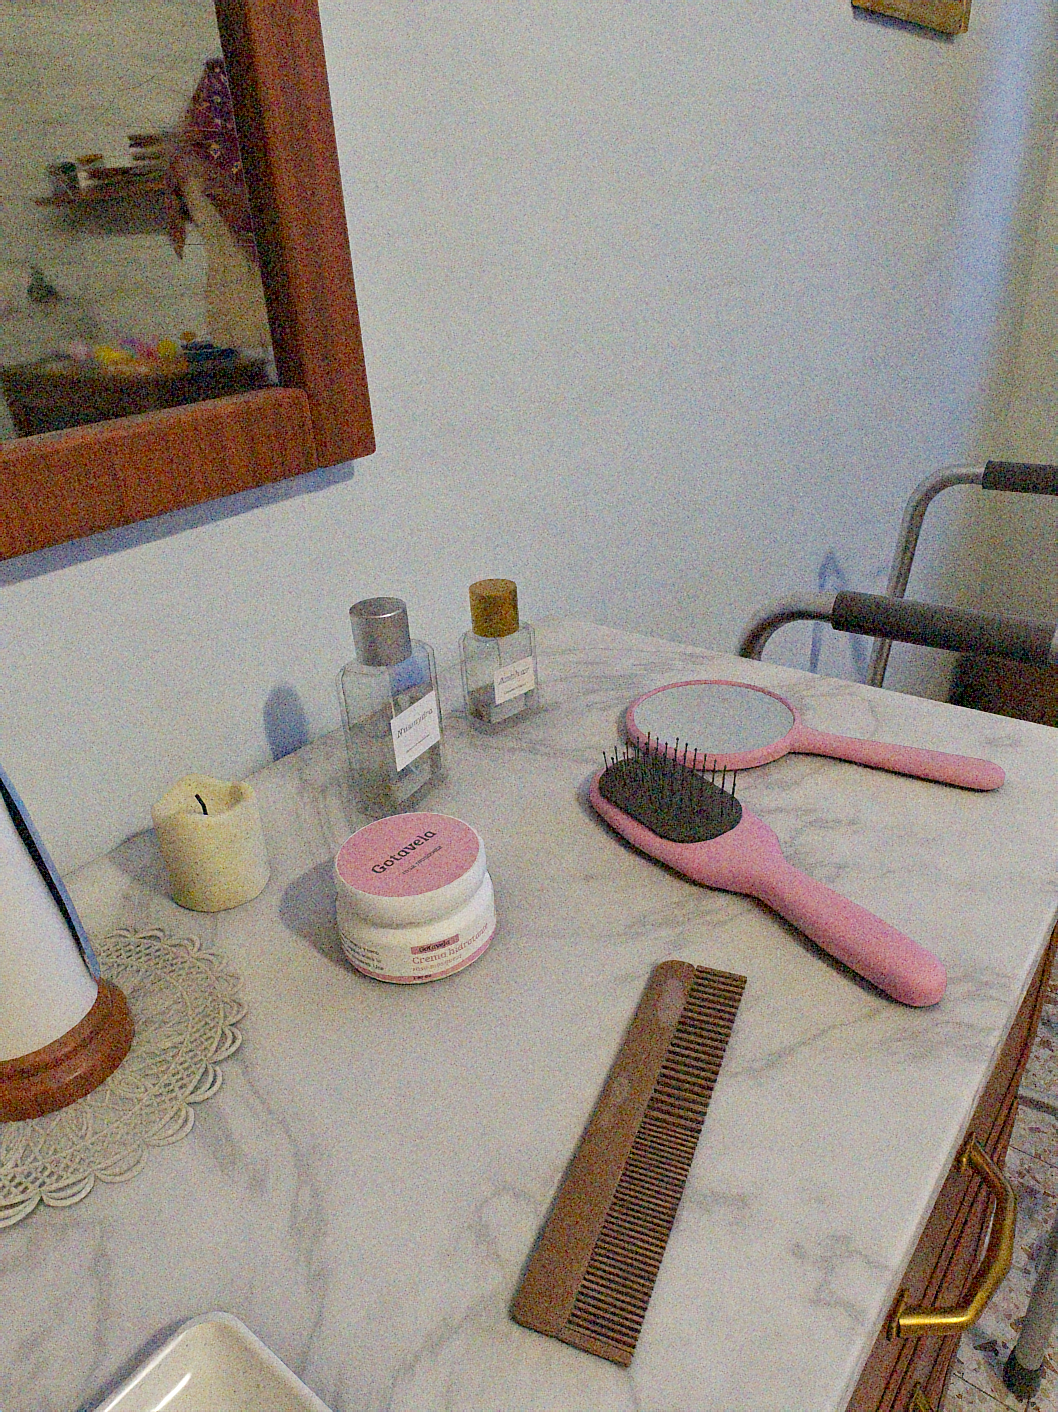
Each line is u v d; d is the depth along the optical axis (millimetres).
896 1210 328
